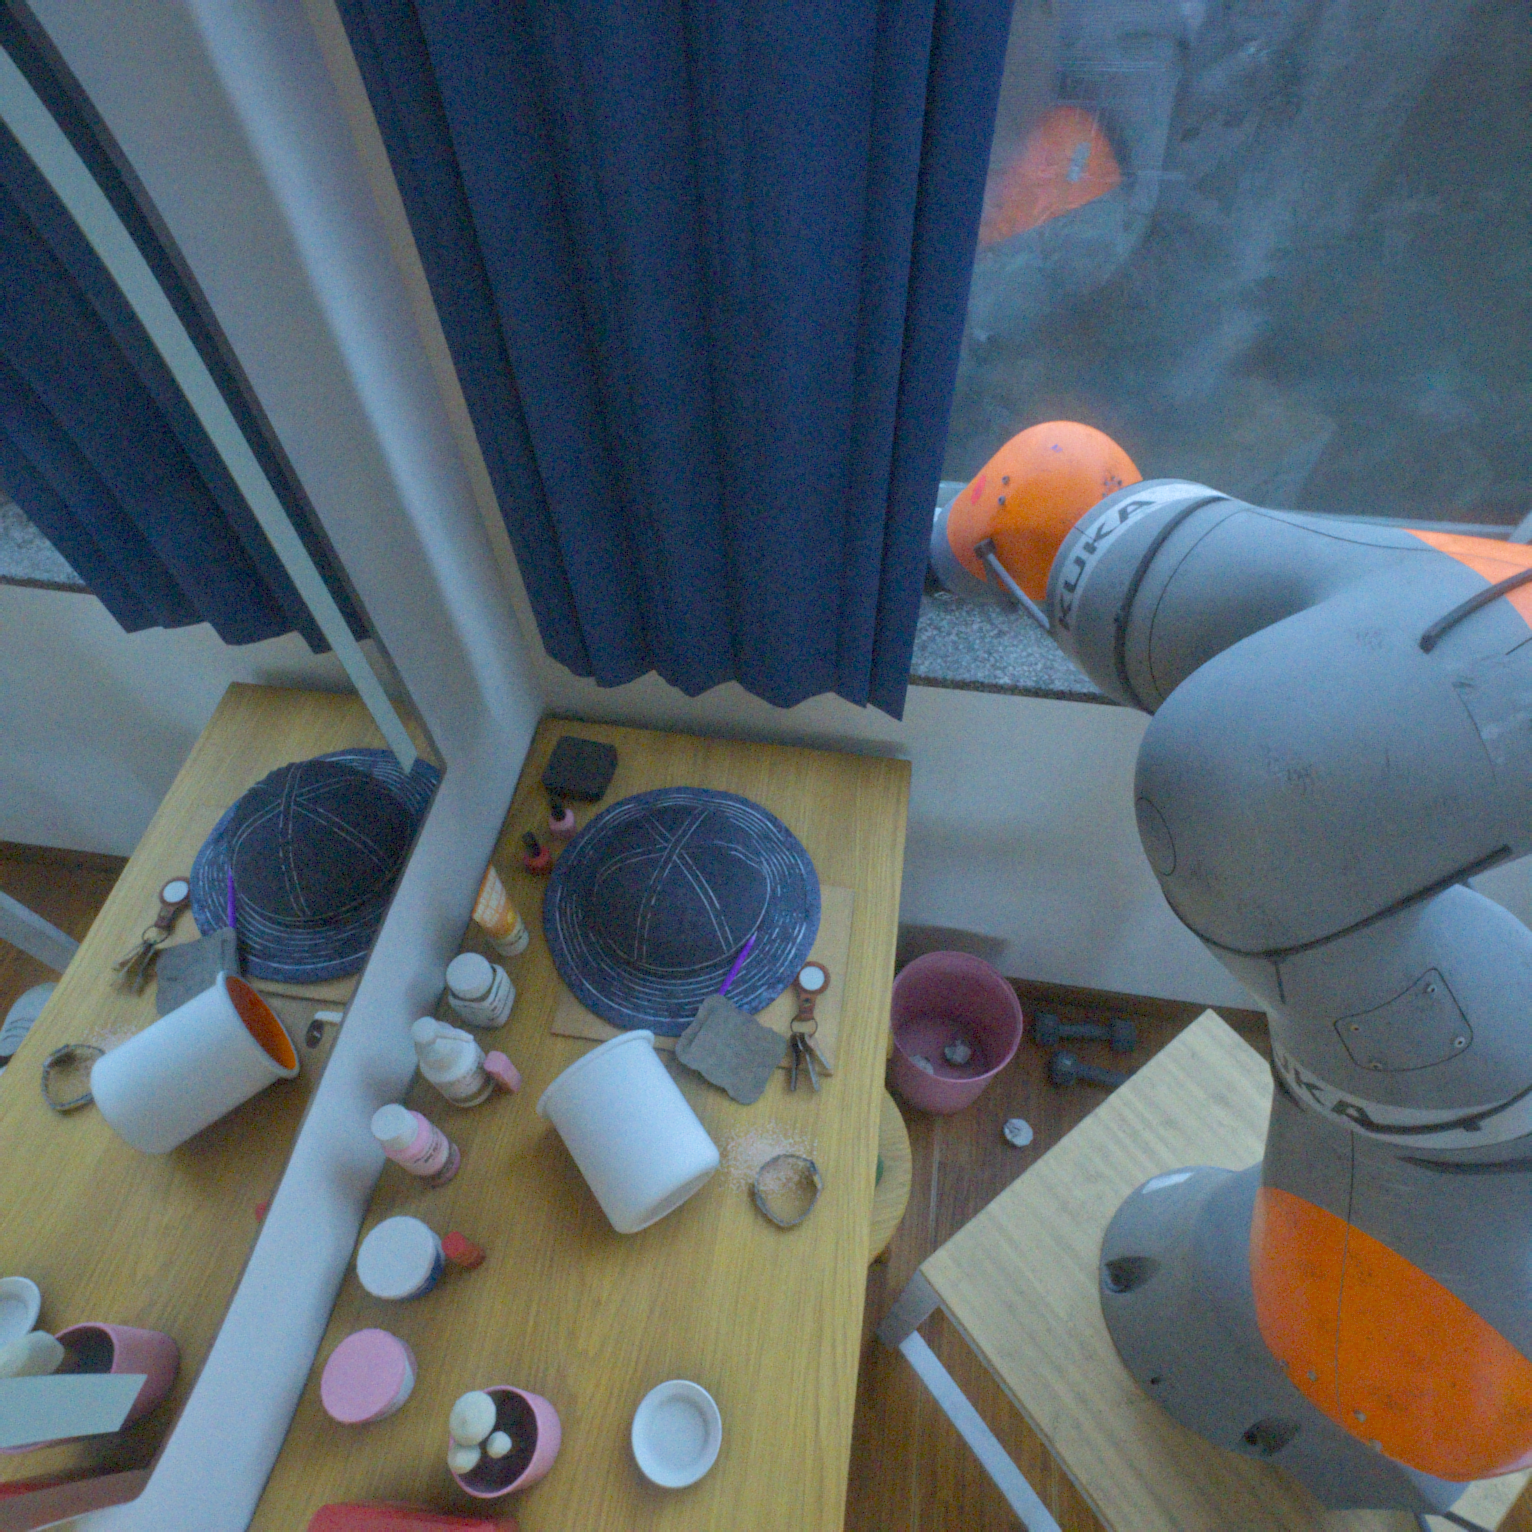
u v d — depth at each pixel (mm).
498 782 1182
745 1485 843
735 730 1301
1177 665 570
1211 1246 835
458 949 1125
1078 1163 1054
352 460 799
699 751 1254
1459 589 425
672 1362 893
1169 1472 910
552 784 1203
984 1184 1683
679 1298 921
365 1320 917
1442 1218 544
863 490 815
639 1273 933
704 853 1031
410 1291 887
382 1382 846
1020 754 1248
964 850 1462
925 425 738
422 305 859
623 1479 847
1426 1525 892
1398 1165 541
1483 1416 583
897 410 750
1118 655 585
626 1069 923
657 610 960
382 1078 978
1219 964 1632
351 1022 904
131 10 565
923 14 539
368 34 600
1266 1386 820
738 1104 1014
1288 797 411
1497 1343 566
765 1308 915
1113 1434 924
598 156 618
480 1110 1018
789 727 1277
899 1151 1303
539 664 1250
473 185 639
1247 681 436
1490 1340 566
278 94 669
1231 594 539
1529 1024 494
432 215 674
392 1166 990
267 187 664
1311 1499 903
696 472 826
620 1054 931
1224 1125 1071
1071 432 733
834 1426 864
